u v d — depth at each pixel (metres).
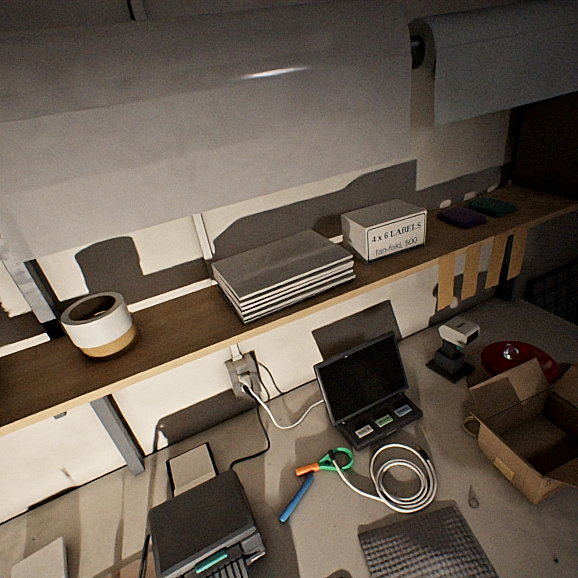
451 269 0.875
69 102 0.421
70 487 1.001
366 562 0.772
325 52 0.520
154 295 0.873
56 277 0.764
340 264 0.763
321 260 0.762
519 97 0.746
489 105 0.722
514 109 1.110
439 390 1.125
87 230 0.479
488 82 0.701
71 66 0.417
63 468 0.966
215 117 0.491
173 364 0.657
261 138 0.529
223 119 0.496
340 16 0.530
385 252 0.853
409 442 0.991
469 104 0.701
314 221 0.976
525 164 1.103
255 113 0.511
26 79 0.403
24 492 0.947
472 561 0.745
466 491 0.866
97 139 0.445
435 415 1.052
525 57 0.714
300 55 0.508
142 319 0.779
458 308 1.418
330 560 0.784
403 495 0.877
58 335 0.765
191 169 0.506
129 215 0.494
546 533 0.777
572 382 0.924
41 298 0.721
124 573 0.813
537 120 1.031
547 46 0.726
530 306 1.403
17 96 0.402
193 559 0.704
